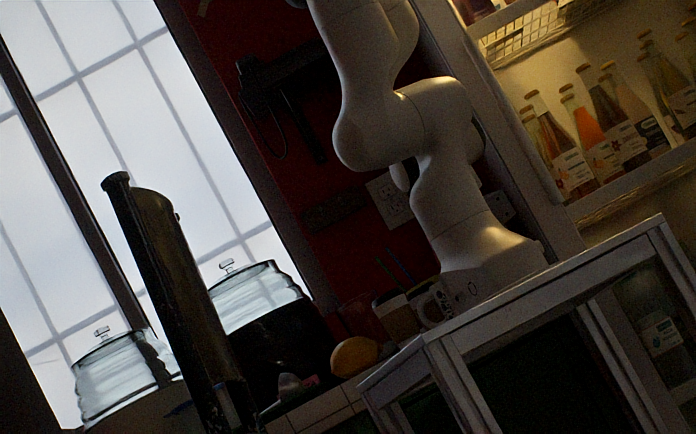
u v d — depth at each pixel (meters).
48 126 3.872
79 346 3.806
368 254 3.704
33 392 0.781
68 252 3.834
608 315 3.056
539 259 2.689
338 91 3.752
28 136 3.873
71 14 3.900
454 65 3.131
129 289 3.813
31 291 3.829
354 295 3.696
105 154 3.855
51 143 3.845
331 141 3.740
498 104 3.059
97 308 3.814
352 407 3.093
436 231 2.774
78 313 3.815
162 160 3.843
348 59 2.805
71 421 3.787
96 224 3.835
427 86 2.829
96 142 3.859
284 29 3.778
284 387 3.140
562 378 3.097
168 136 3.849
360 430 3.113
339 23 2.806
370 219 3.713
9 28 3.907
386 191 3.710
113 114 3.864
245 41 3.781
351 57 2.802
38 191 3.856
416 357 2.591
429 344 2.532
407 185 3.008
